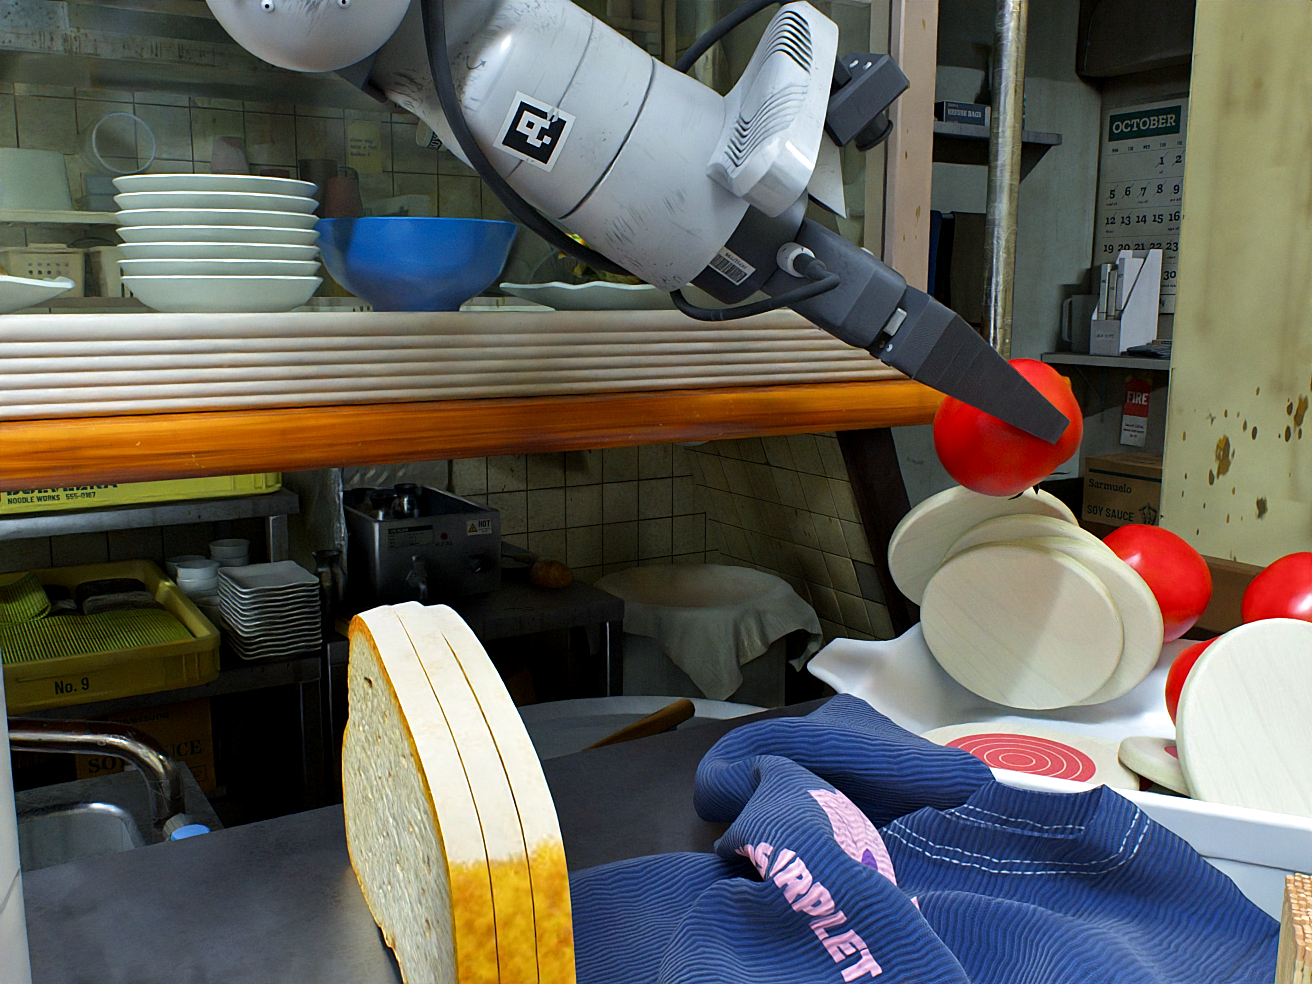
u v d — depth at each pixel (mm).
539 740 1137
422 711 368
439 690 378
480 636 2092
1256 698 464
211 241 554
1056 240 3596
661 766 593
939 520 627
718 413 606
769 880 381
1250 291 753
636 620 2492
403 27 442
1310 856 421
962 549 628
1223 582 765
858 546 2563
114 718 1876
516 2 413
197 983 404
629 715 1253
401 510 2389
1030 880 455
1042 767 525
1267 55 730
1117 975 366
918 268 701
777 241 459
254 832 518
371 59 422
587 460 2864
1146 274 3428
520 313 570
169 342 489
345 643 1965
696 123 433
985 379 475
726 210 440
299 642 1918
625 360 602
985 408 484
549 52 410
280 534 2045
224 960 419
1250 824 425
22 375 464
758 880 459
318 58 385
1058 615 600
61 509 1887
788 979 382
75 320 470
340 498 2100
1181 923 435
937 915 401
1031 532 605
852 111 458
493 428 543
